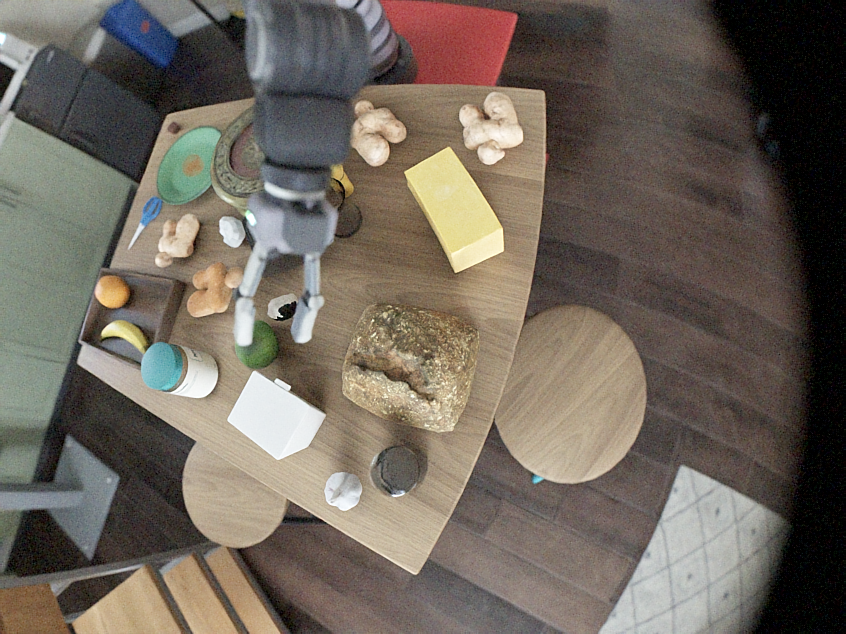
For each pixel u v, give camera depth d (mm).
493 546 742
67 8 2063
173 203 809
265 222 231
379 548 419
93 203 2062
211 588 1137
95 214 2091
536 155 315
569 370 437
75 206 2007
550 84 669
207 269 736
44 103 1761
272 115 184
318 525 1166
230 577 1295
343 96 174
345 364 462
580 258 656
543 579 601
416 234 451
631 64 394
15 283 1942
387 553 409
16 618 745
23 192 1810
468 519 819
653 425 446
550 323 472
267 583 1245
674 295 412
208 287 691
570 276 682
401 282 463
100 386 2182
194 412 699
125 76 2150
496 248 352
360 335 438
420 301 440
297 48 151
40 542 2372
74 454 2231
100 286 860
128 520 1829
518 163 336
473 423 365
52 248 2009
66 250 2060
